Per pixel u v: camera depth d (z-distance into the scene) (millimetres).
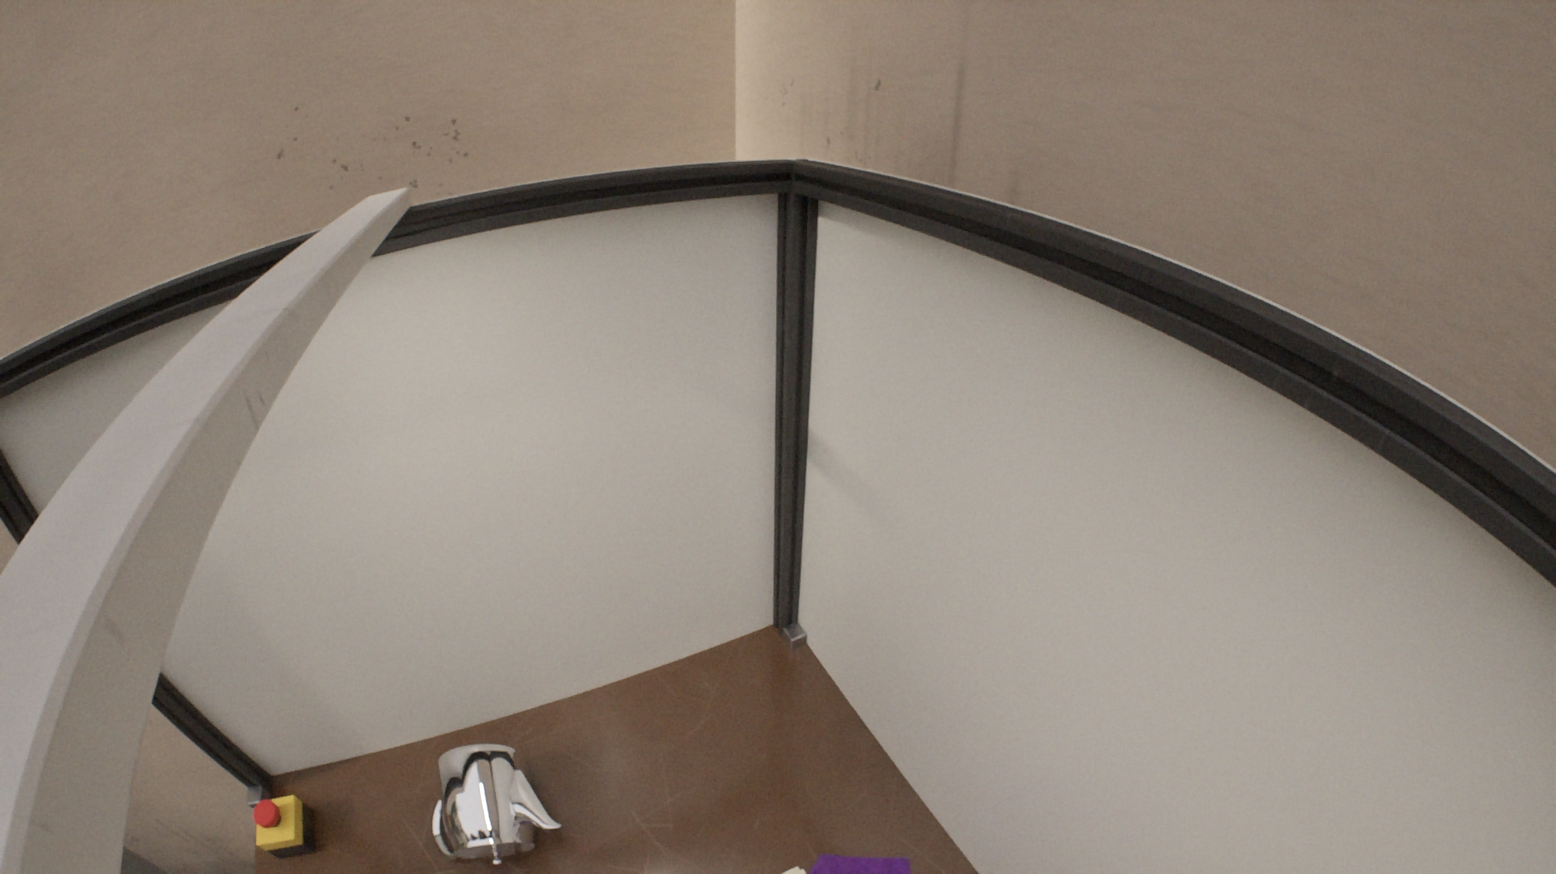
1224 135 219
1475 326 131
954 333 410
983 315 378
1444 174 124
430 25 444
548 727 713
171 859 704
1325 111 165
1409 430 138
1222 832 257
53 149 241
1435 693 139
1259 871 227
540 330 487
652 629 766
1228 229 237
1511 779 92
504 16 479
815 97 523
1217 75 207
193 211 394
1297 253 206
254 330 107
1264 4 166
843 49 461
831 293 546
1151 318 237
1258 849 230
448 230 378
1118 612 327
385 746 638
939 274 406
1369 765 169
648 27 563
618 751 693
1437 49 102
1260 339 193
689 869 562
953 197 336
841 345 556
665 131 648
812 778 672
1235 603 247
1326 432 188
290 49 373
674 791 650
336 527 470
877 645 650
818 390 623
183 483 62
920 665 572
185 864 735
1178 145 245
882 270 465
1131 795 331
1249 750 241
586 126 598
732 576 785
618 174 422
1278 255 216
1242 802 244
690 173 449
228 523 402
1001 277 353
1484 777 106
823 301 564
